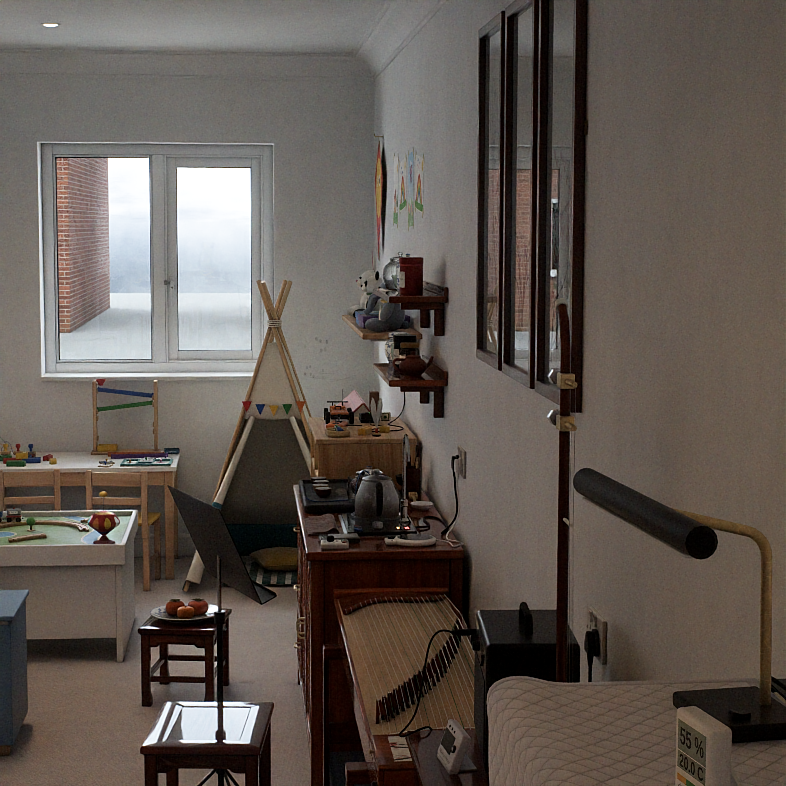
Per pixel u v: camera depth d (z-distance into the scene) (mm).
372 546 5050
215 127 8493
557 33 3558
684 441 2574
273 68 8461
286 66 8460
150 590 7878
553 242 3619
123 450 8526
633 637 2920
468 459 5054
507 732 1769
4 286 8478
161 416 8618
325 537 5114
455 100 5307
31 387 8543
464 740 2895
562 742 1674
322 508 5615
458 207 5250
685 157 2558
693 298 2517
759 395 2198
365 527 5289
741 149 2271
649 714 1792
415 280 5617
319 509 5615
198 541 4867
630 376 2931
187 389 8616
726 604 2355
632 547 2924
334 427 6469
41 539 6722
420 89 6345
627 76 2939
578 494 3393
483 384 4728
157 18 6996
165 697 6102
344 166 8572
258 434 8357
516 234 4108
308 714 5397
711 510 2428
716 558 2404
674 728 1742
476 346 4701
